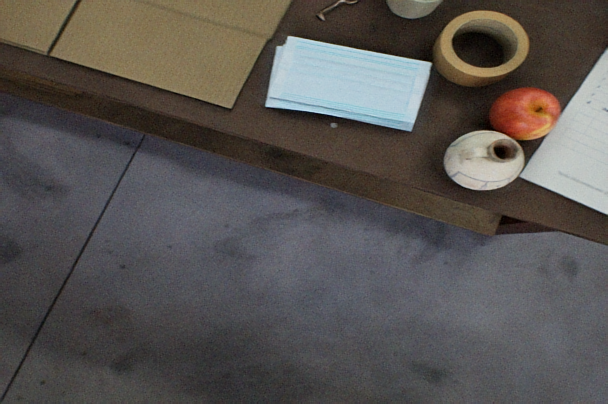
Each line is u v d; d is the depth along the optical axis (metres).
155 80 0.764
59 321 1.584
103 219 1.623
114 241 1.615
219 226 1.622
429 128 0.765
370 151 0.760
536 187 0.754
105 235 1.617
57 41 0.778
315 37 0.781
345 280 1.603
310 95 0.748
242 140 1.412
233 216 1.626
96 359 1.570
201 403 1.556
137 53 0.769
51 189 1.634
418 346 1.580
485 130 0.765
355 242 1.618
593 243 1.621
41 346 1.574
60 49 0.769
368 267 1.609
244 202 1.632
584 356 1.578
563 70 0.777
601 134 0.760
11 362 1.568
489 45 0.781
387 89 0.748
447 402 1.560
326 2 0.788
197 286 1.599
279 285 1.600
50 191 1.633
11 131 1.657
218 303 1.593
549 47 0.781
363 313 1.591
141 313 1.588
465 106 0.769
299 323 1.586
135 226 1.621
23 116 1.663
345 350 1.577
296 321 1.587
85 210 1.626
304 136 0.762
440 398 1.561
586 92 0.767
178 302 1.593
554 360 1.576
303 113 0.766
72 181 1.638
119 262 1.607
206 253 1.612
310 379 1.566
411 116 0.744
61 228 1.619
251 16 0.777
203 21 0.776
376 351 1.577
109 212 1.626
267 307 1.592
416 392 1.563
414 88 0.748
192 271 1.604
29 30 0.773
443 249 1.617
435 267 1.610
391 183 1.400
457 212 1.391
